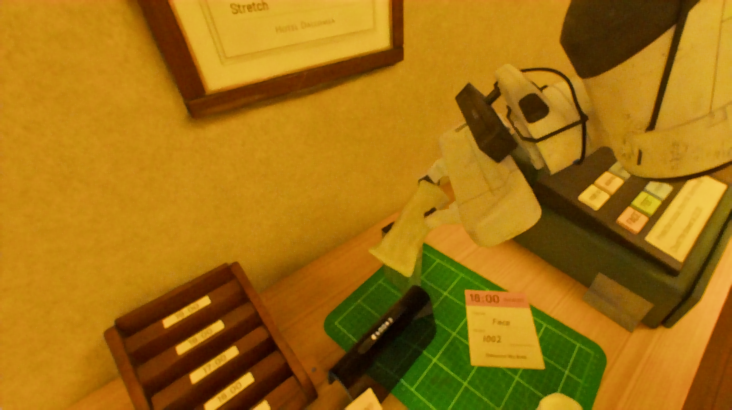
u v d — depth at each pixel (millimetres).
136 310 377
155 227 379
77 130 294
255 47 348
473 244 624
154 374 351
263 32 346
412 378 435
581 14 222
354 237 636
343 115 485
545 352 462
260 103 392
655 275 453
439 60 564
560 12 756
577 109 305
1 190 281
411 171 666
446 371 442
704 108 218
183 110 341
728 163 236
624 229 483
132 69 298
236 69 346
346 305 518
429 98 595
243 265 493
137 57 297
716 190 571
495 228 316
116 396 419
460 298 530
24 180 287
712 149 231
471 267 582
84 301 367
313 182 508
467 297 529
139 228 368
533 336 478
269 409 362
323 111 458
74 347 384
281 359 390
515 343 470
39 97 269
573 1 233
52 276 335
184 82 316
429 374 439
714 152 232
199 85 326
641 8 193
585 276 538
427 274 566
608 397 421
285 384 382
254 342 392
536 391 423
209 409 349
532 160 382
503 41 662
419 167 678
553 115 315
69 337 375
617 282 498
